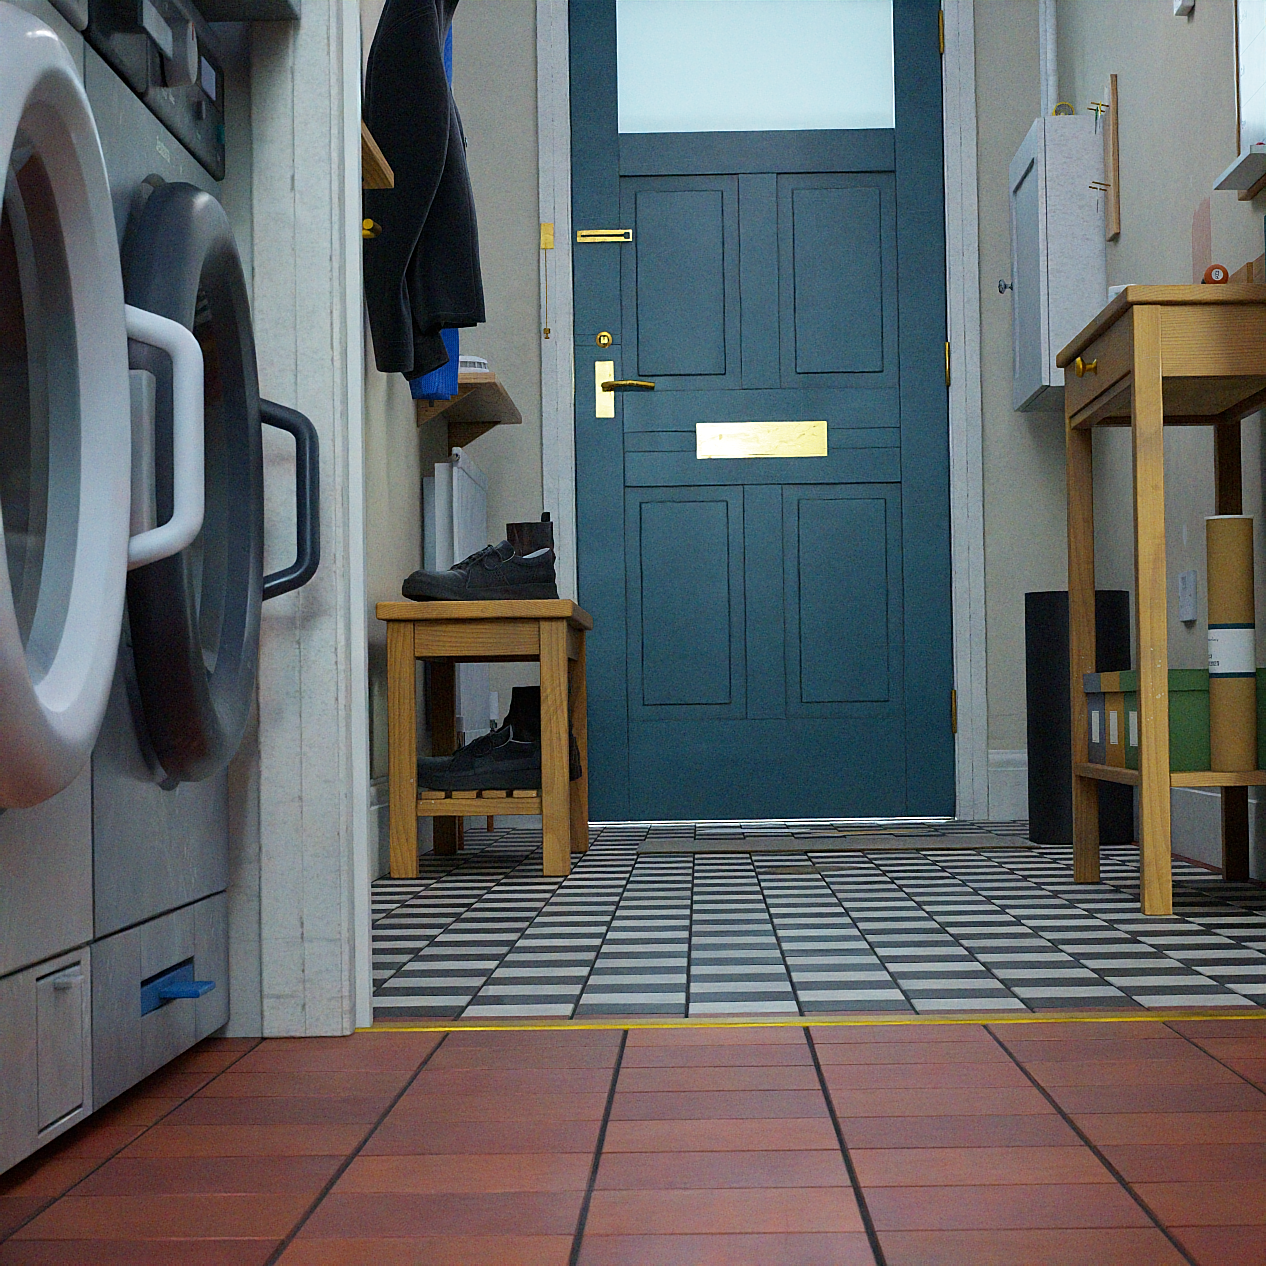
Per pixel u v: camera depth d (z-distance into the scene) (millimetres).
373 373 5415
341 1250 1627
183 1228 1702
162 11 2378
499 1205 1766
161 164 2388
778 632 7293
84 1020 2050
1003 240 7302
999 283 7081
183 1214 1750
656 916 4156
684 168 7321
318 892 2687
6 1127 1815
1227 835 4740
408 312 5175
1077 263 6528
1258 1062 2392
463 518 6314
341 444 2705
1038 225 6538
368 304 5203
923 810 7277
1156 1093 2217
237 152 2713
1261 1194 1760
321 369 2697
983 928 3845
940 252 7305
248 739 2702
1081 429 4758
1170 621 5716
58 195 1870
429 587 5225
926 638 7285
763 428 7298
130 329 1976
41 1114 1911
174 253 2231
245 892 2699
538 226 7325
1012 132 7308
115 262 1937
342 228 2731
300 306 2698
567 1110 2177
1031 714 6048
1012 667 7280
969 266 7286
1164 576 4023
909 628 7287
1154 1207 1721
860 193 7319
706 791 7288
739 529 7314
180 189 2314
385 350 5168
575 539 7306
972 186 7290
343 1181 1864
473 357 6241
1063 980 3119
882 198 7324
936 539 7290
